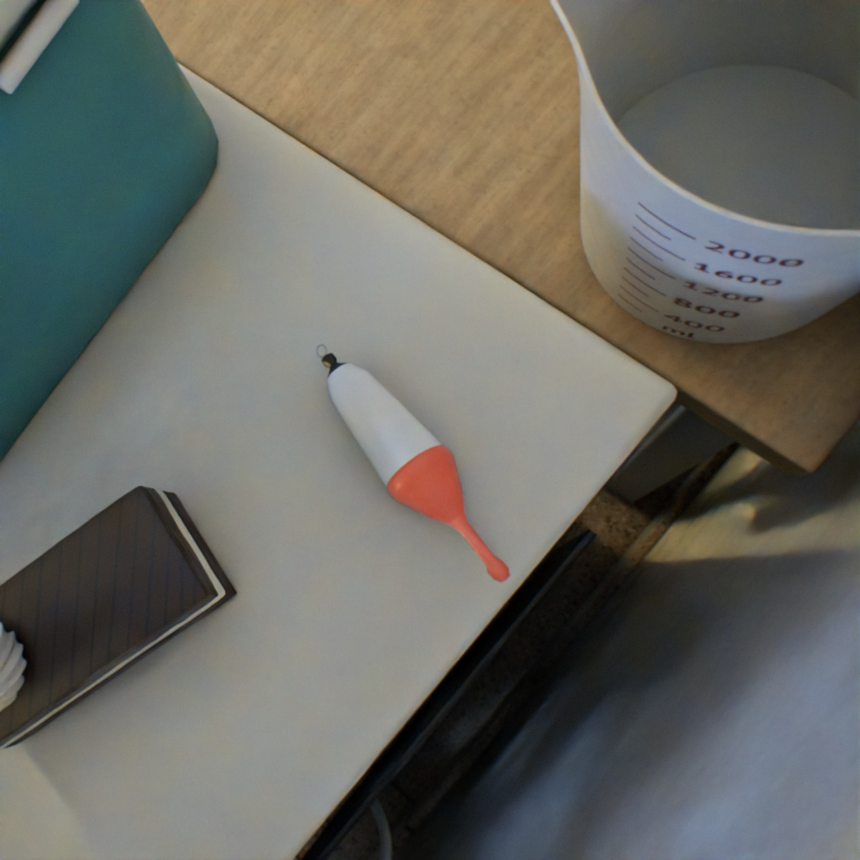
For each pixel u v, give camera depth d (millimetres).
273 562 386
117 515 368
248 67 555
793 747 274
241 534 393
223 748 376
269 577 385
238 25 563
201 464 405
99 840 384
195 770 378
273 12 557
